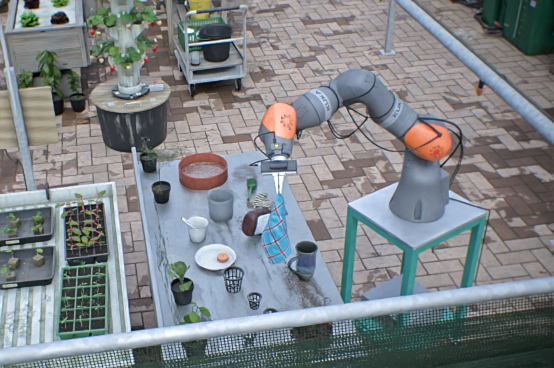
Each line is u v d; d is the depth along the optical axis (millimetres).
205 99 6346
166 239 3298
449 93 6221
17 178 5428
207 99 6337
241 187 3615
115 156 5622
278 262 2922
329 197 5040
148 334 831
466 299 863
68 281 3229
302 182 5209
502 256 4446
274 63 6879
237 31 7571
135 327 4092
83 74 6875
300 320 845
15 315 3144
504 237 4592
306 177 5258
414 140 3092
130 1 5205
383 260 4464
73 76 6110
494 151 5434
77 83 6427
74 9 6475
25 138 3664
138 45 5335
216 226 3361
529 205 4858
